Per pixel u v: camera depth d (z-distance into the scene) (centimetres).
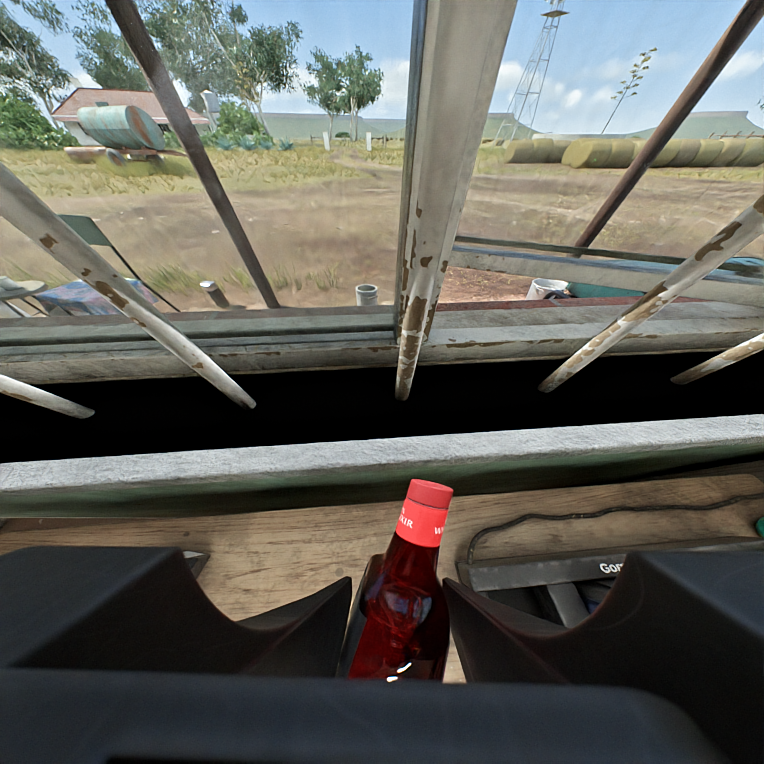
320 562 28.5
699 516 32.0
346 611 8.9
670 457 37.6
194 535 30.4
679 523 31.5
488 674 5.6
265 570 28.0
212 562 28.5
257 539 30.1
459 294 234.5
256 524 31.3
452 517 31.9
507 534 30.6
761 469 40.3
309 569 28.0
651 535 30.5
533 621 5.2
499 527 30.5
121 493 30.0
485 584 23.3
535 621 5.2
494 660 5.3
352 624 8.2
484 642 5.8
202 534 30.5
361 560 28.6
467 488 60.8
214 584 27.1
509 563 24.9
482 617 5.8
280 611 5.8
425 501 10.2
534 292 200.1
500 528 30.4
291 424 18.5
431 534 9.8
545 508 32.7
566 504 33.1
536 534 30.6
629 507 32.3
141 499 35.9
